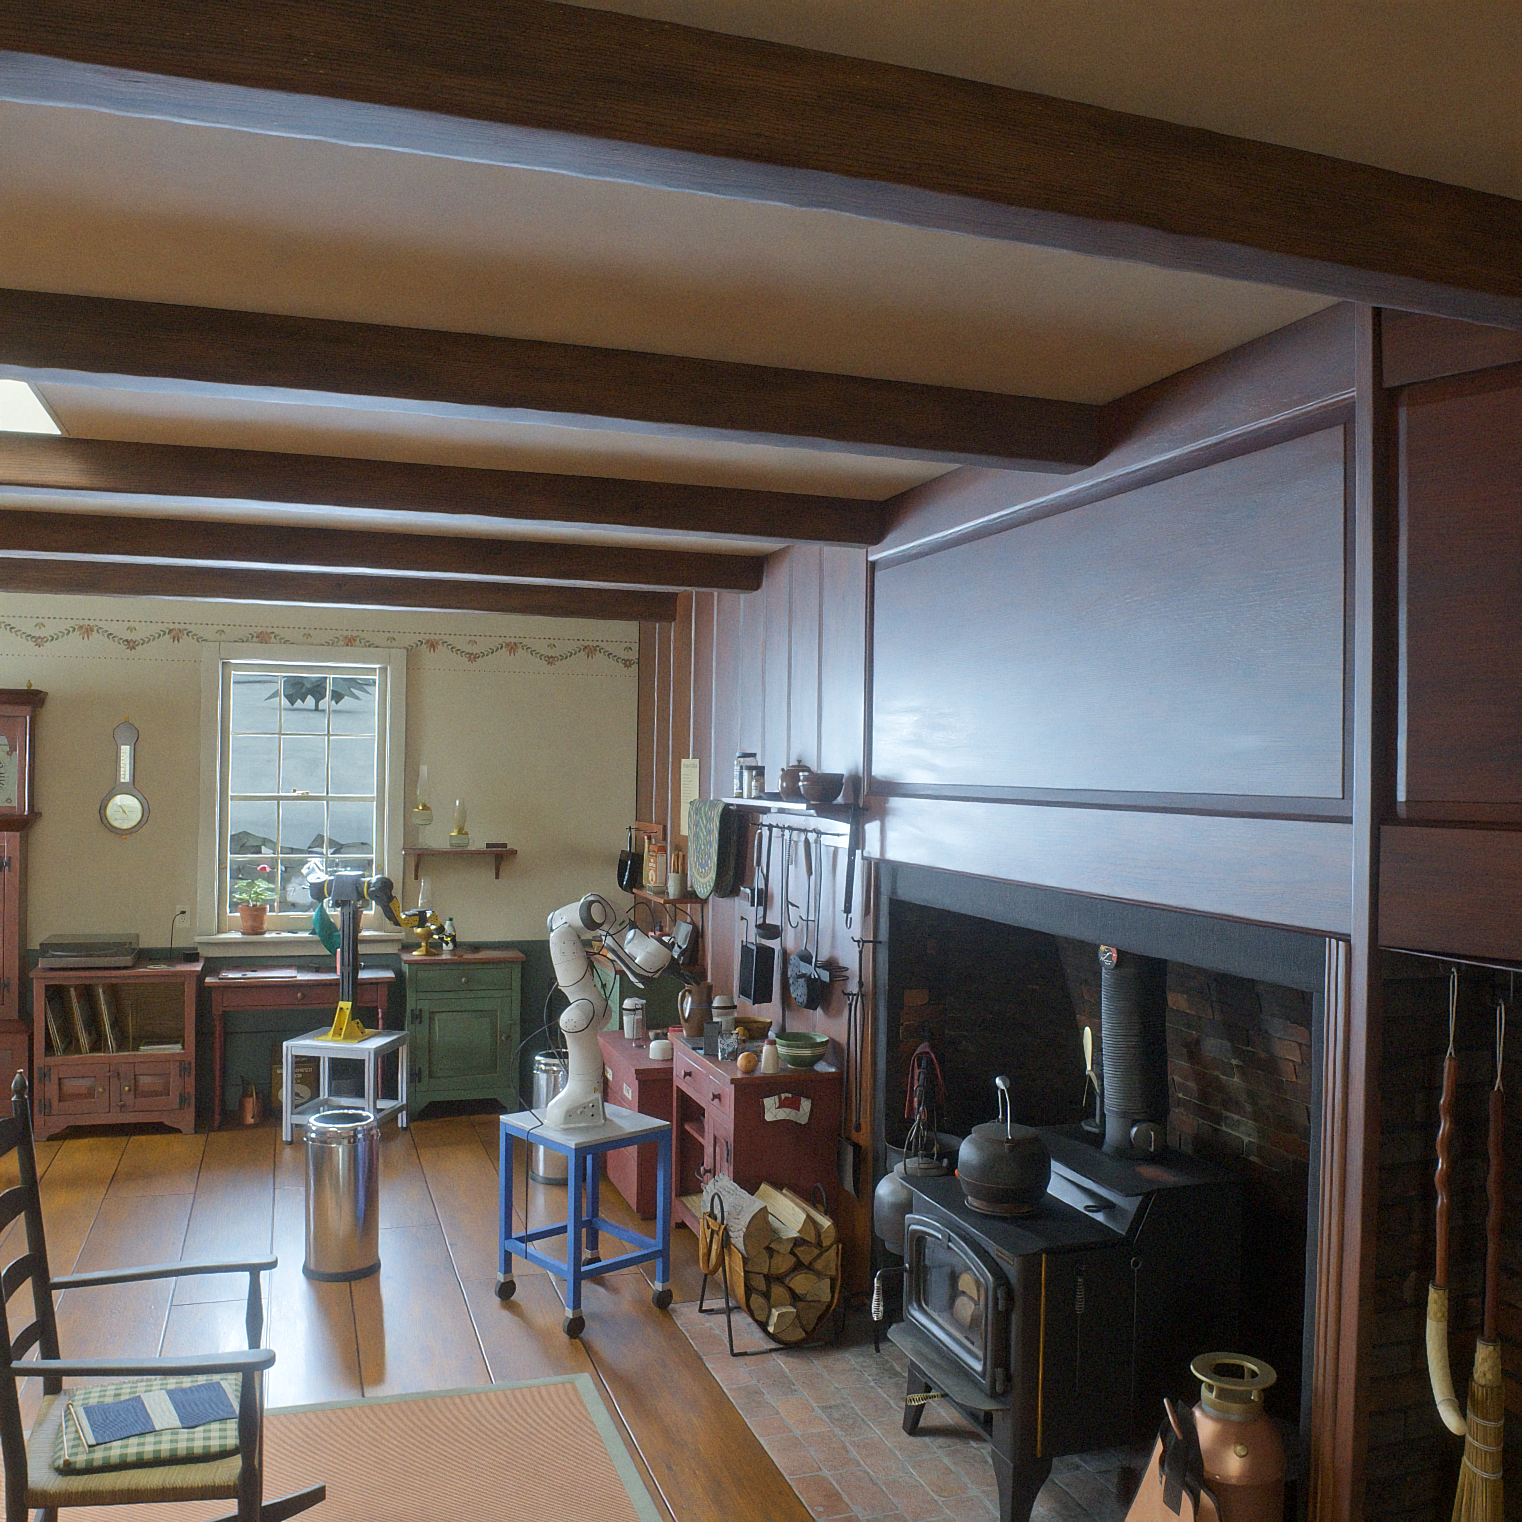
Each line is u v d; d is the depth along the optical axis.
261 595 6.164
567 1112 4.347
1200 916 2.811
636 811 7.525
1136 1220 3.196
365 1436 3.501
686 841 6.542
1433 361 2.282
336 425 3.498
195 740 6.794
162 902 6.743
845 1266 4.596
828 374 2.977
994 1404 3.109
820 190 1.705
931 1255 3.580
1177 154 1.782
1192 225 1.800
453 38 1.485
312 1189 4.616
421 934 6.848
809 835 4.874
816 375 2.970
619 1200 5.543
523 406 2.781
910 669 4.178
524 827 7.320
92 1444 2.539
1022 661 3.535
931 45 1.605
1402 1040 2.373
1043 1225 3.252
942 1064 4.387
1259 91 1.689
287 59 1.427
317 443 3.698
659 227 2.179
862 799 4.479
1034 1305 3.092
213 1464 2.551
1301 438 2.550
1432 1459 2.398
